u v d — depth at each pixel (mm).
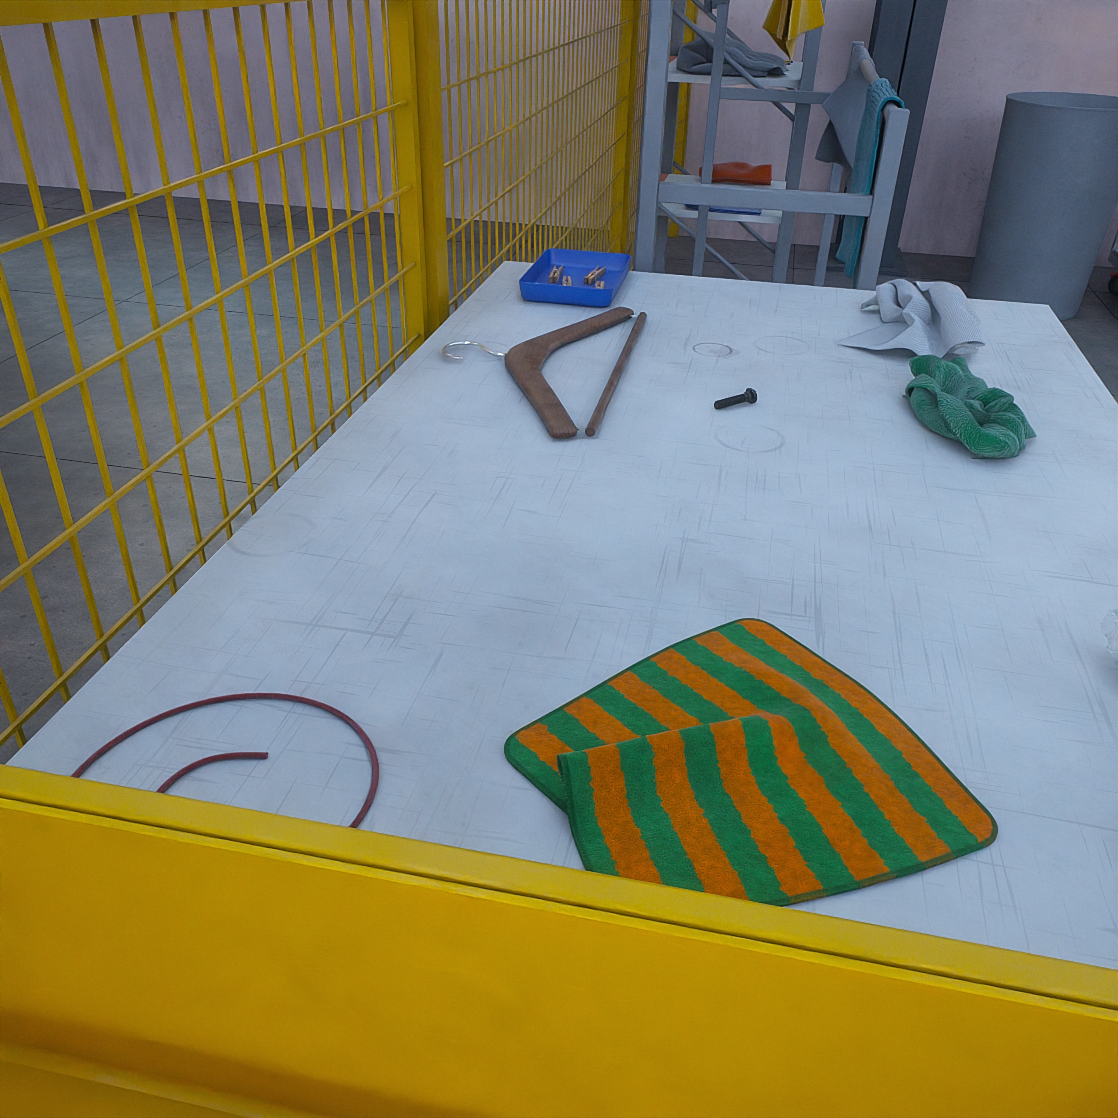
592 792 582
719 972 322
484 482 948
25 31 5161
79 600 2119
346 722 648
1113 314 4040
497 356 1242
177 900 364
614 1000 341
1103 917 533
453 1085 390
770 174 3534
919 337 1258
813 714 651
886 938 317
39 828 358
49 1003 422
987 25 4285
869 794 601
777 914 324
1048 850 572
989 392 1095
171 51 5058
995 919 530
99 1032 426
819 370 1228
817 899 538
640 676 695
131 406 771
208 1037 410
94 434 730
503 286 1499
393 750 629
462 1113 399
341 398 3097
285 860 339
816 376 1210
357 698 671
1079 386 1202
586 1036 355
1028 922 529
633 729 648
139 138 5329
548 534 866
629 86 2911
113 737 633
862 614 773
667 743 603
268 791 596
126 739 631
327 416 2976
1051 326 1399
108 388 3116
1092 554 860
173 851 349
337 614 755
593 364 1226
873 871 551
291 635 730
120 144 716
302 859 338
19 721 685
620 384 1172
